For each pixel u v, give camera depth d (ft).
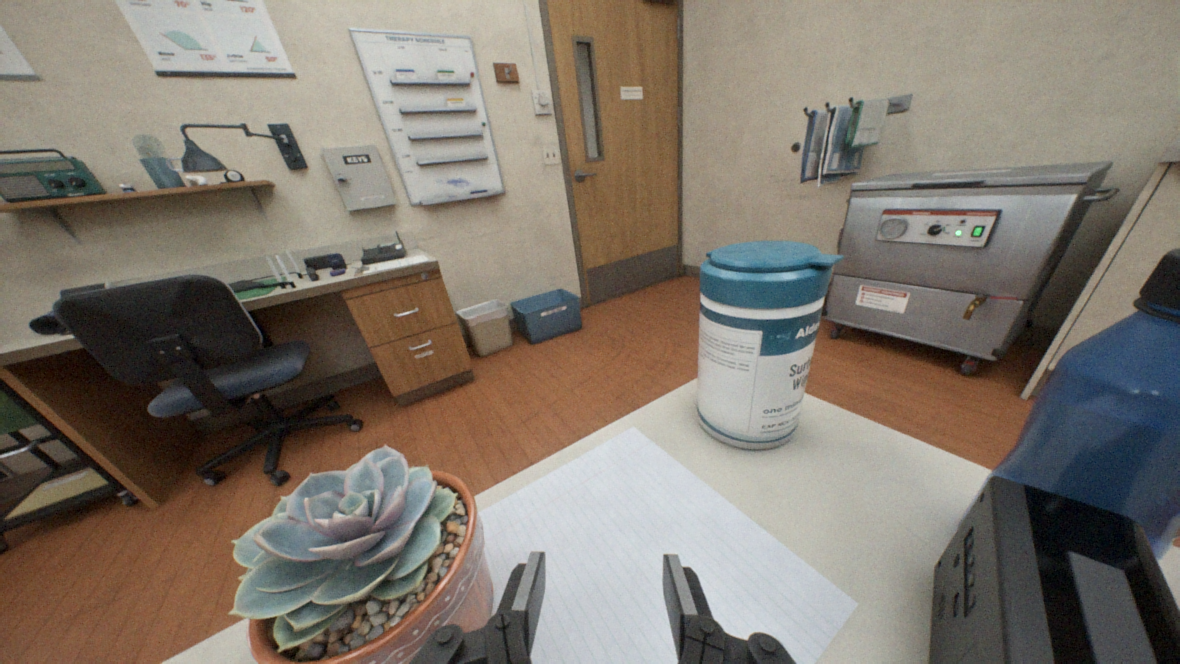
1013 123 4.910
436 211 6.791
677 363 6.304
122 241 4.829
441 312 5.679
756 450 1.165
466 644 0.394
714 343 1.066
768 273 0.892
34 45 3.997
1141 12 3.922
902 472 1.024
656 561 0.876
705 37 8.045
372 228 6.327
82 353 4.433
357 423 5.539
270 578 0.547
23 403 3.873
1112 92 4.228
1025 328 5.500
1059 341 4.062
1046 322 5.307
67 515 4.644
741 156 8.337
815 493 0.996
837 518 0.922
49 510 4.320
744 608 0.763
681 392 1.509
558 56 6.999
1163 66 3.927
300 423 5.310
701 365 1.180
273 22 4.886
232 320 4.004
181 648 3.008
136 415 4.832
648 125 8.648
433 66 5.964
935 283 4.878
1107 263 3.610
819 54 6.430
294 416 5.493
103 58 4.264
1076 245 4.835
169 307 3.636
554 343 7.692
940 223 4.541
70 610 3.439
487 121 6.687
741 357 1.014
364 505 0.602
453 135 6.386
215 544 3.942
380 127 5.902
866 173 6.477
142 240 4.922
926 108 5.553
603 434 1.326
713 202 9.434
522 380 6.412
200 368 3.891
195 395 3.936
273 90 5.104
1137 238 3.419
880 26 5.654
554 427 5.090
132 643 3.092
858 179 6.609
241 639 0.828
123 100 4.443
